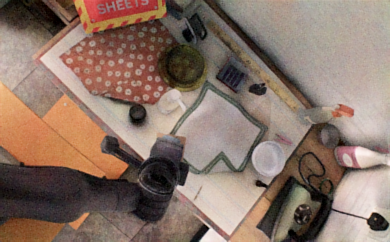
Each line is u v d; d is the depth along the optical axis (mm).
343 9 517
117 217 1403
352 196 795
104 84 688
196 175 731
